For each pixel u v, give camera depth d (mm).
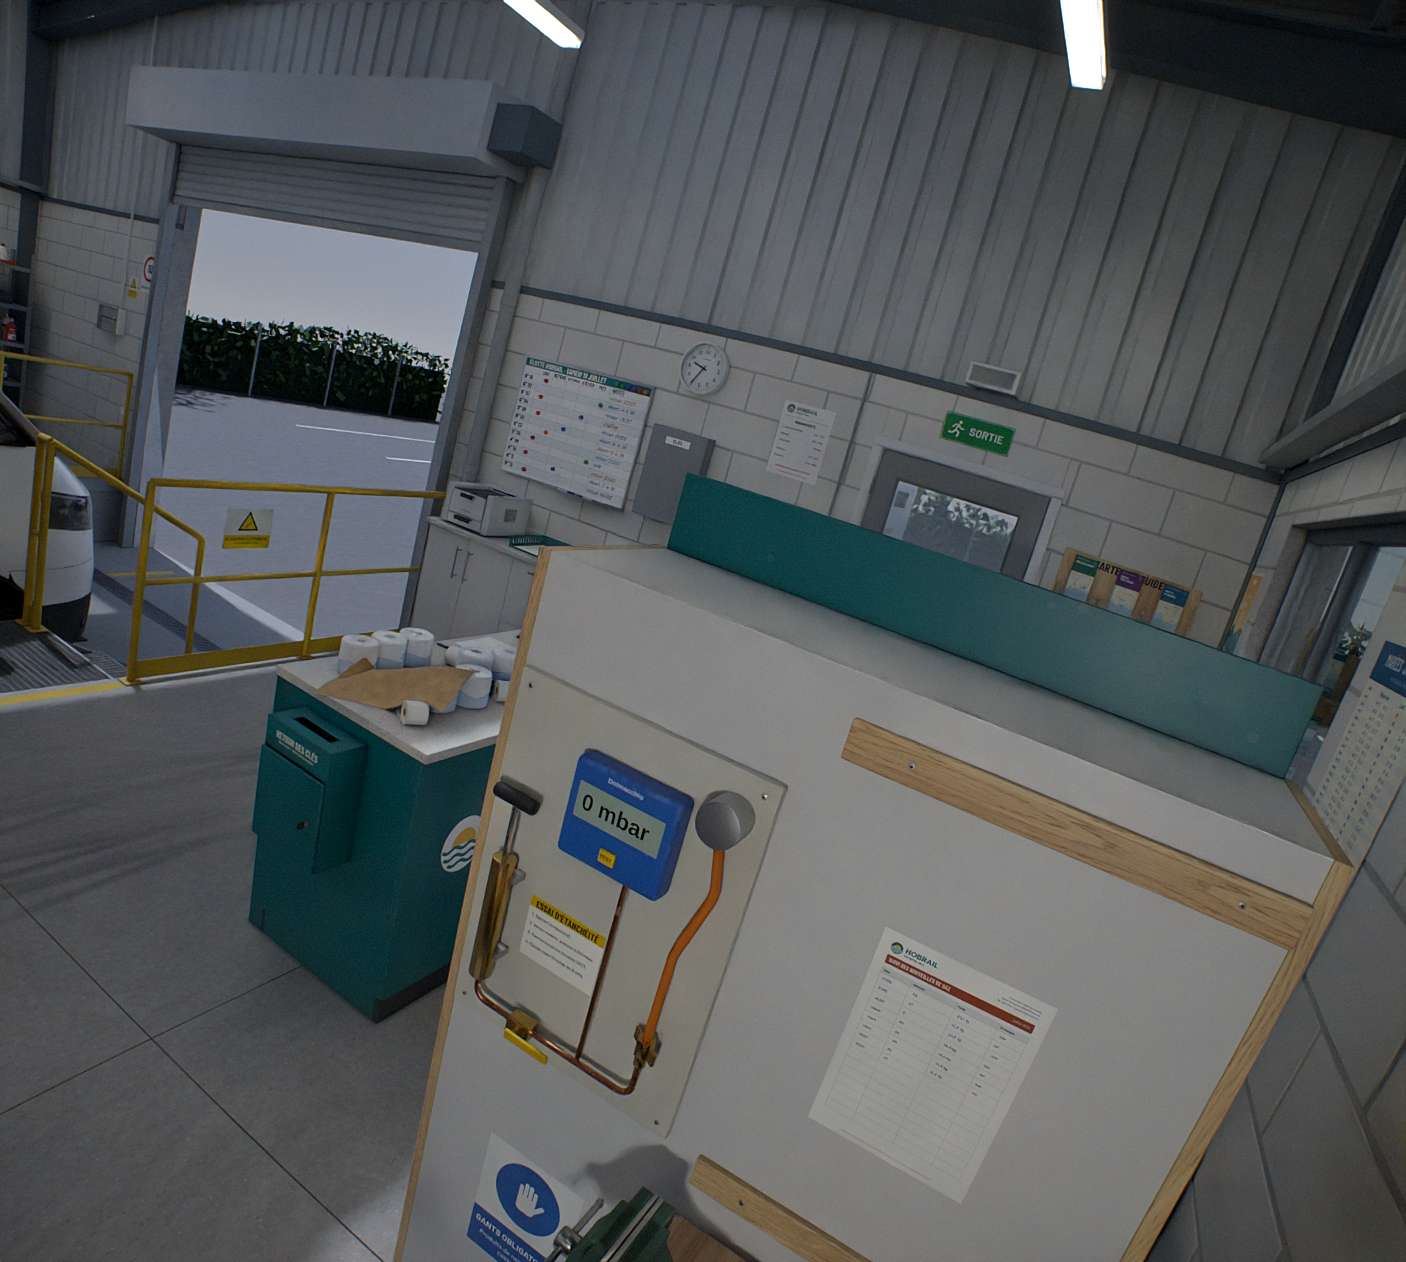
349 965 2478
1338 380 3309
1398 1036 988
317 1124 2058
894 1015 983
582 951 1165
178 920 2596
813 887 1017
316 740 2269
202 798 3279
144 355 7253
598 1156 1214
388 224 5793
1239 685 1052
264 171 6389
